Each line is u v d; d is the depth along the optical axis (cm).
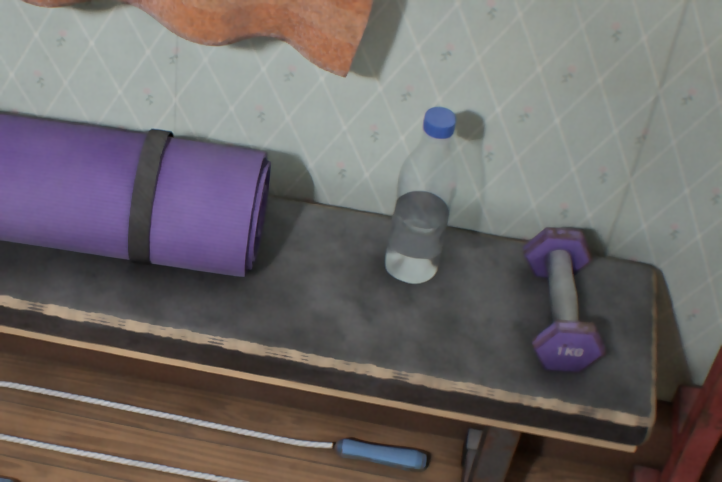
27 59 169.1
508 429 171.8
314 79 161.4
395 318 158.8
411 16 151.8
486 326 158.2
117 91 169.6
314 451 200.8
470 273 163.3
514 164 163.5
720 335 175.5
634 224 165.7
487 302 160.5
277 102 165.2
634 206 163.6
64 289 161.0
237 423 203.8
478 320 158.7
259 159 155.2
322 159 170.0
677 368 181.7
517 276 163.1
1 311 161.1
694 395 178.0
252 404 206.0
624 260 170.2
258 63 161.6
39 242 159.6
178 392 207.3
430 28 152.4
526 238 171.5
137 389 207.5
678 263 168.4
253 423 203.8
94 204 154.4
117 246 156.9
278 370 157.4
